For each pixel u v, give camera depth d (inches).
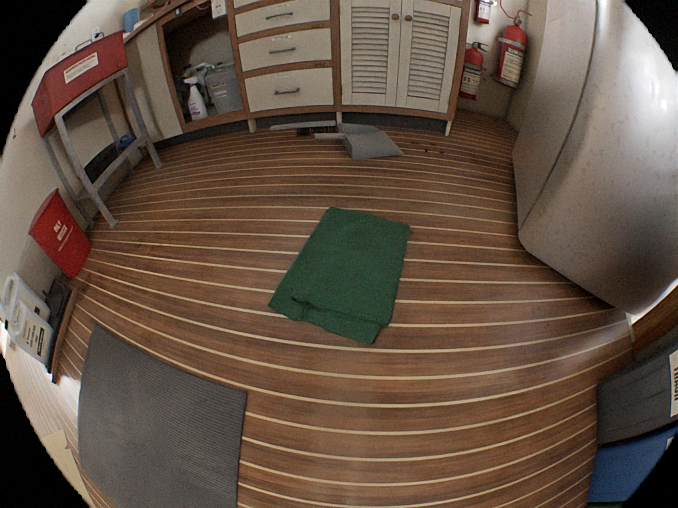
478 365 16.36
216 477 9.87
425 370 16.49
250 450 12.14
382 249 23.13
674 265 6.87
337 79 32.93
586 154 11.30
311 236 24.08
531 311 18.90
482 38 35.18
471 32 34.68
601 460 5.75
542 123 19.75
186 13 20.95
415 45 26.81
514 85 38.76
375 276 21.33
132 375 13.75
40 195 11.48
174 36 31.43
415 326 18.78
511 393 14.44
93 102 19.18
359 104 36.64
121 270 21.49
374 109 37.23
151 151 34.10
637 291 12.60
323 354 17.42
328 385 15.91
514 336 17.57
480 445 12.13
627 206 10.08
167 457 9.73
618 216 11.32
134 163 40.85
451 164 33.76
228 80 32.95
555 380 14.25
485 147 38.90
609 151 9.30
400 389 15.67
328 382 16.06
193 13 23.27
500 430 12.61
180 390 14.13
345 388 15.79
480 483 9.89
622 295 14.51
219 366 16.17
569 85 11.42
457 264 22.48
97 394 10.75
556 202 16.13
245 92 34.11
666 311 8.27
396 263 22.13
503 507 7.61
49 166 12.40
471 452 11.88
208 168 34.51
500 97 47.56
